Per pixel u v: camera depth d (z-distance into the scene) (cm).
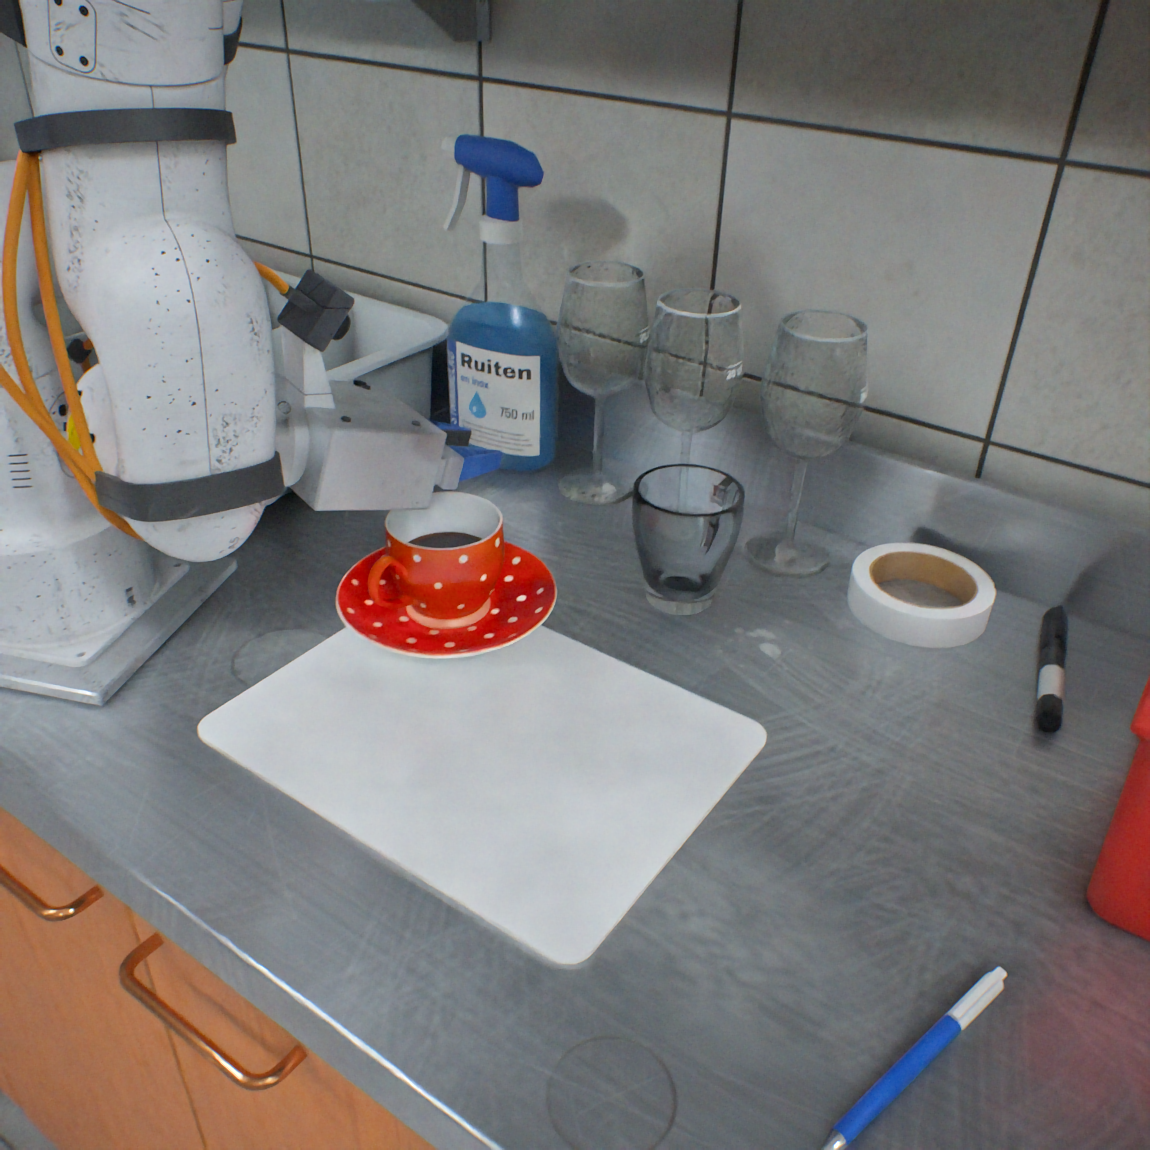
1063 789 61.9
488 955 50.8
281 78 104.2
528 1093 45.0
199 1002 64.6
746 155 79.8
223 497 50.5
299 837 56.8
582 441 98.1
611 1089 45.3
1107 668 72.2
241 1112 70.0
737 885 55.0
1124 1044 47.9
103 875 57.2
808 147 76.8
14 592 65.2
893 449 83.5
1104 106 65.0
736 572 81.0
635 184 86.5
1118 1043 48.0
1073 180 67.8
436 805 58.6
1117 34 63.0
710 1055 46.8
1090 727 66.8
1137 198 66.2
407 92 95.9
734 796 60.5
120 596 69.3
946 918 53.6
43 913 64.4
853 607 76.7
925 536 81.8
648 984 49.8
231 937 51.2
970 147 70.6
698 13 77.1
